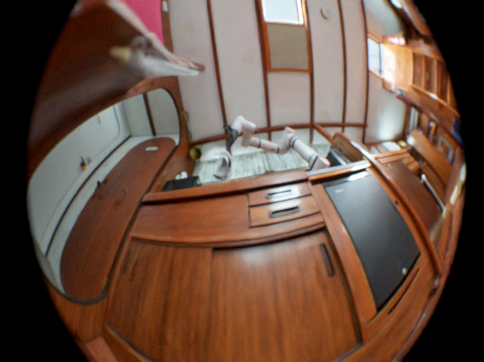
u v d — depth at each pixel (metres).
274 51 1.086
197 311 0.281
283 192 0.602
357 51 0.956
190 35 0.967
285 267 0.379
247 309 0.296
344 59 1.050
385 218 0.335
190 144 1.524
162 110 1.355
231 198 0.621
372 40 0.797
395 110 1.261
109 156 1.013
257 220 0.501
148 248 0.449
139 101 1.240
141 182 0.778
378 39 0.687
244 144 1.132
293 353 0.167
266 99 1.360
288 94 1.363
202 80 1.253
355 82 1.202
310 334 0.197
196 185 0.853
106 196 0.596
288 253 0.414
